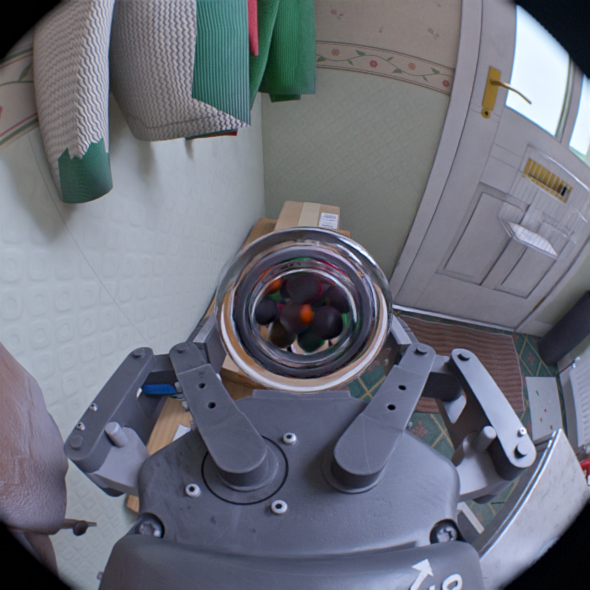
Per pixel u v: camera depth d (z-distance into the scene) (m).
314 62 0.370
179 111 0.161
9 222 0.115
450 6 0.211
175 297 0.448
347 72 0.483
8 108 0.063
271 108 0.615
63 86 0.079
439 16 0.255
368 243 0.916
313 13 0.278
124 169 0.250
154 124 0.165
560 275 0.674
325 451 0.053
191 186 0.417
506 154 0.485
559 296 0.746
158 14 0.082
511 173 0.520
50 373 0.182
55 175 0.140
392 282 1.015
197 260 0.506
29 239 0.144
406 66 0.419
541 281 0.747
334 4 0.322
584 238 0.492
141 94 0.139
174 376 0.090
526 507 0.127
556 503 0.099
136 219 0.301
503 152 0.486
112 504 0.250
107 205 0.241
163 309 0.414
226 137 0.486
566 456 0.149
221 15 0.105
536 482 0.148
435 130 0.534
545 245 0.563
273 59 0.347
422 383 0.064
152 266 0.362
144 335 0.367
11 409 0.056
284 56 0.343
